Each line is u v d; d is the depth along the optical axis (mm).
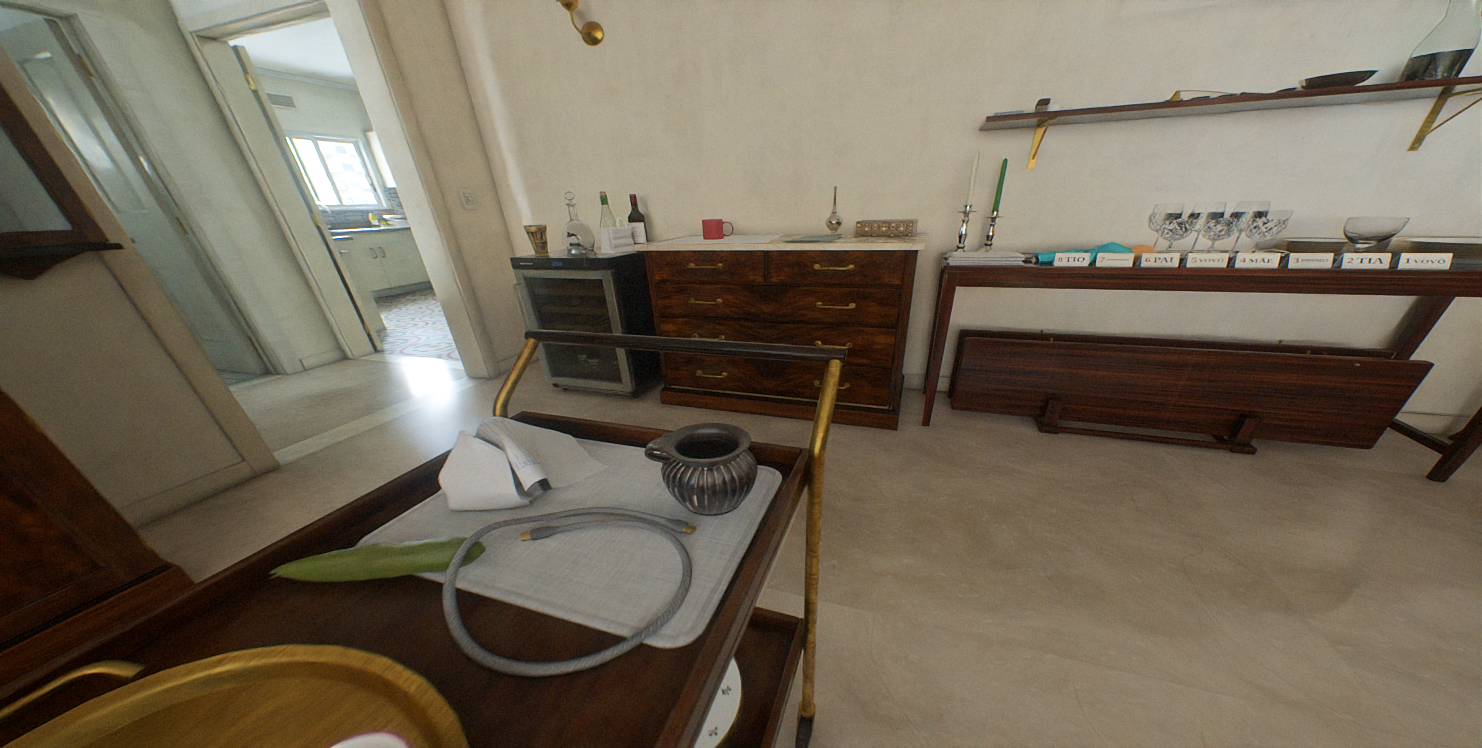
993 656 929
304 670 324
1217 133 1500
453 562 386
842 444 1750
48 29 1960
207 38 2242
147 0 2103
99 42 1990
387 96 1930
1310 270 1260
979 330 1871
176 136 2235
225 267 2443
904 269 1572
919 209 1873
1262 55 1391
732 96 1895
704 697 292
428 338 3440
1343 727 787
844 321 1705
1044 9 1492
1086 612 1018
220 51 2287
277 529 1386
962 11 1555
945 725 811
